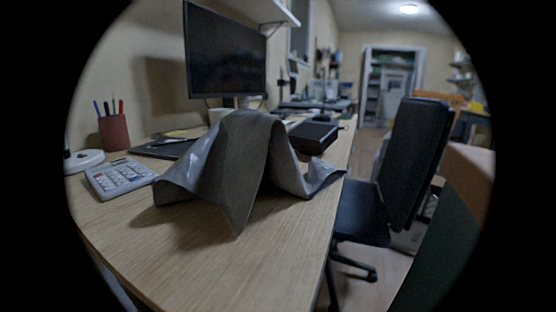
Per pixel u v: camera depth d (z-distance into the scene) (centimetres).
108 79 50.2
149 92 64.2
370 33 425.4
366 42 435.8
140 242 19.0
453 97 142.8
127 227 21.0
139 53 57.6
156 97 67.2
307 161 43.8
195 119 87.1
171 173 21.6
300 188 26.8
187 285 14.9
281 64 165.3
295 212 25.4
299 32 198.6
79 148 45.6
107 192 26.0
